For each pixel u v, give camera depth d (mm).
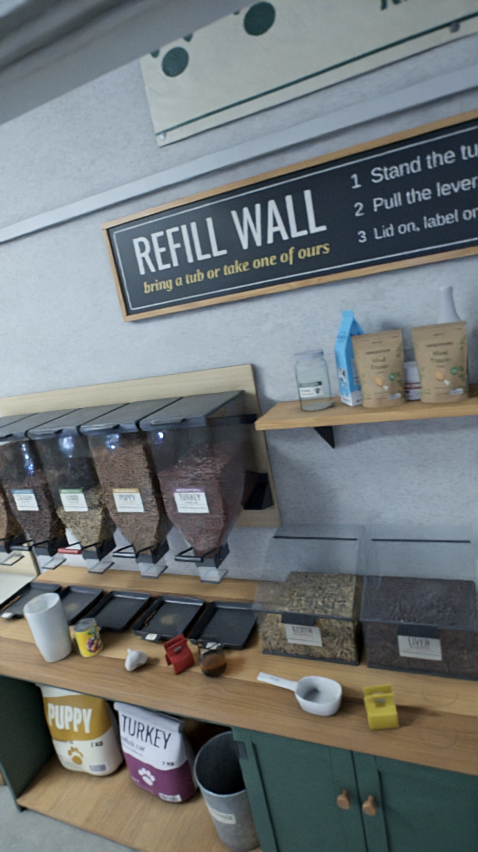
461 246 1275
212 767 1799
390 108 1235
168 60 1427
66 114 1623
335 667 1385
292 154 1387
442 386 1236
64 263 1809
